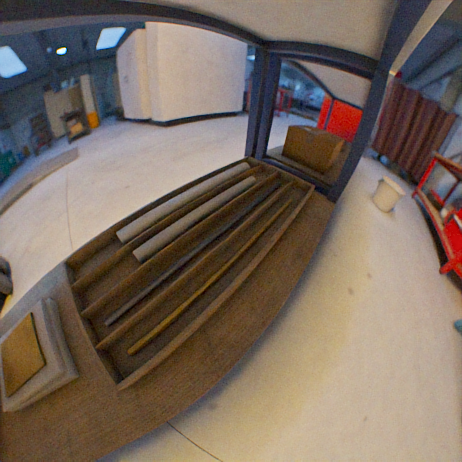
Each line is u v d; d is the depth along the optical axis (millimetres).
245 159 708
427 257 593
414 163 1395
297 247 420
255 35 293
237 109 2824
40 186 1080
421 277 490
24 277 409
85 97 3098
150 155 1317
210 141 1588
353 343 365
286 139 806
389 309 420
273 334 425
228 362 232
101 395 139
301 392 282
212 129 2004
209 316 281
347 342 373
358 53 167
